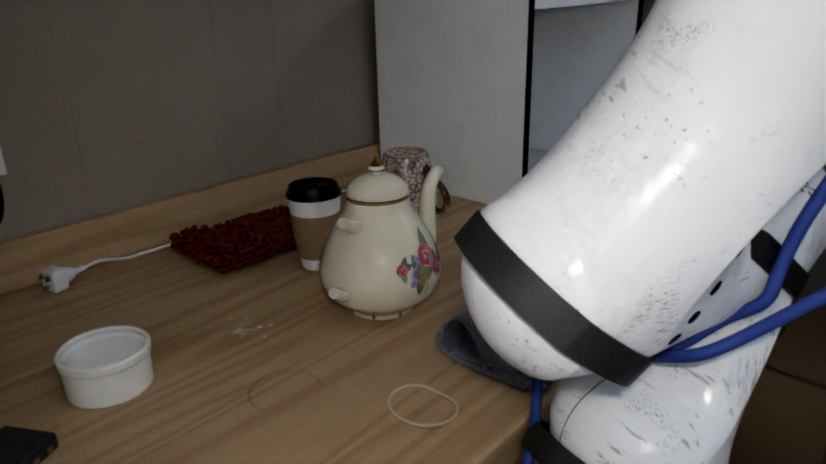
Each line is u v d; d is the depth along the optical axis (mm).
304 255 796
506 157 979
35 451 488
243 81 954
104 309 725
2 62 728
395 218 653
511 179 984
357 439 511
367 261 642
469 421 528
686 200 286
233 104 950
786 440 1445
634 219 291
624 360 311
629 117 300
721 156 280
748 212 288
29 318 710
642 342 313
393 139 1128
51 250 793
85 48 787
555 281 293
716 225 289
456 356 606
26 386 590
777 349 1481
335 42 1062
